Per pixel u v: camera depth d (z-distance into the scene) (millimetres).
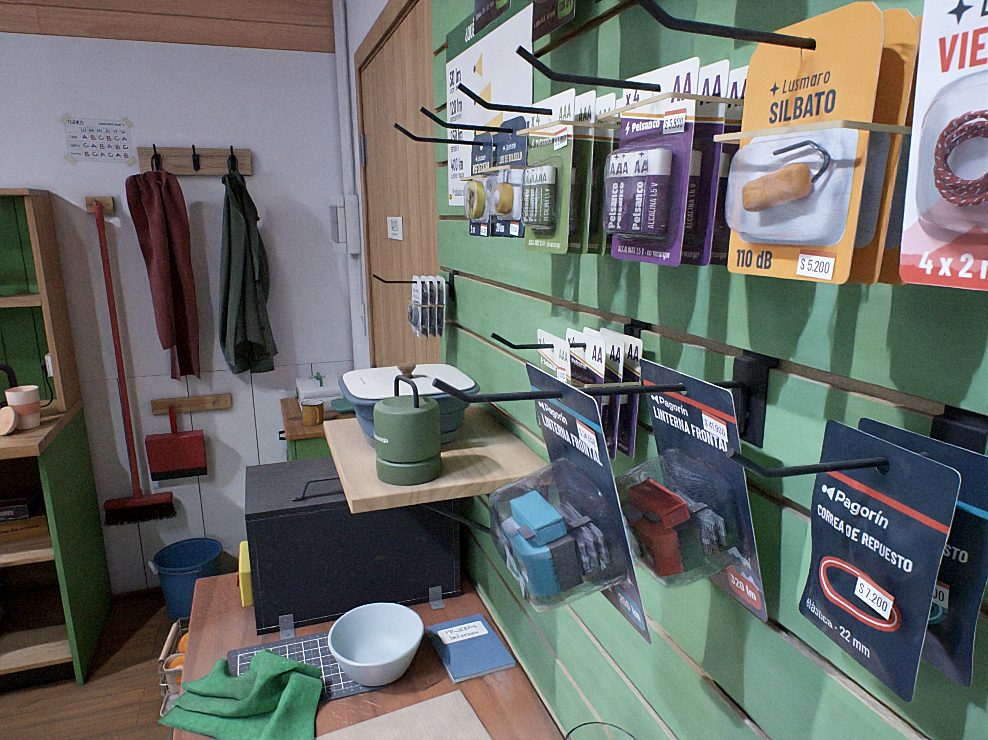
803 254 318
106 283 2550
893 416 404
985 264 212
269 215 2740
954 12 211
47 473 2177
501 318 1046
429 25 1320
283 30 2612
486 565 1236
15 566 2704
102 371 2666
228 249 2585
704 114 410
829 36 300
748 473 532
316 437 2474
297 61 2652
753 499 529
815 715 486
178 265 2593
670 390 494
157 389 2746
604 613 794
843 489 375
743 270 359
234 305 2605
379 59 1871
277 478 1265
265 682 968
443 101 1245
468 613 1229
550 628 961
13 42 2350
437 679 1056
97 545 2696
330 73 2700
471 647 1119
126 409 2663
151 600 2866
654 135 425
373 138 2059
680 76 397
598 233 528
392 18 1621
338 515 1170
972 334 355
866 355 419
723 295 542
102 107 2476
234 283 2601
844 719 460
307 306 2867
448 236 1290
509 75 924
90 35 2417
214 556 2871
